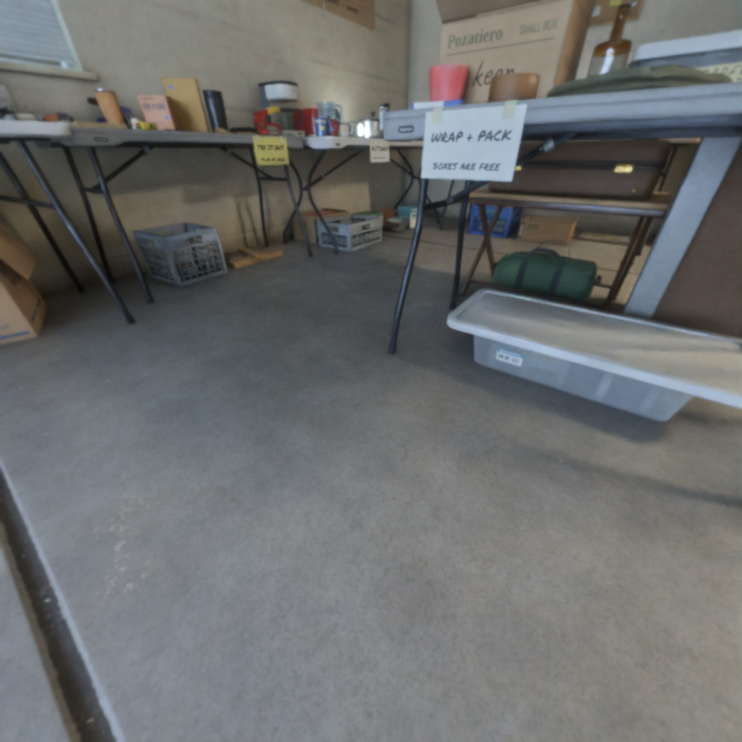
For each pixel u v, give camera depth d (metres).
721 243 1.074
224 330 1.420
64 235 1.782
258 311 1.591
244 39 2.154
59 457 0.827
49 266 1.775
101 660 0.495
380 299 1.716
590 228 3.134
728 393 0.781
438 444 0.859
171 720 0.442
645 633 0.520
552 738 0.427
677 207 1.020
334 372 1.144
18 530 0.674
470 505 0.710
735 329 1.147
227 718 0.443
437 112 0.752
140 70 1.805
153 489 0.747
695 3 2.226
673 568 0.601
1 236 1.352
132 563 0.612
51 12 1.529
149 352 1.264
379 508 0.705
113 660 0.495
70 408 0.987
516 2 0.770
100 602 0.559
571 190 1.273
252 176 2.500
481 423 0.926
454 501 0.718
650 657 0.495
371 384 1.084
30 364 1.195
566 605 0.553
